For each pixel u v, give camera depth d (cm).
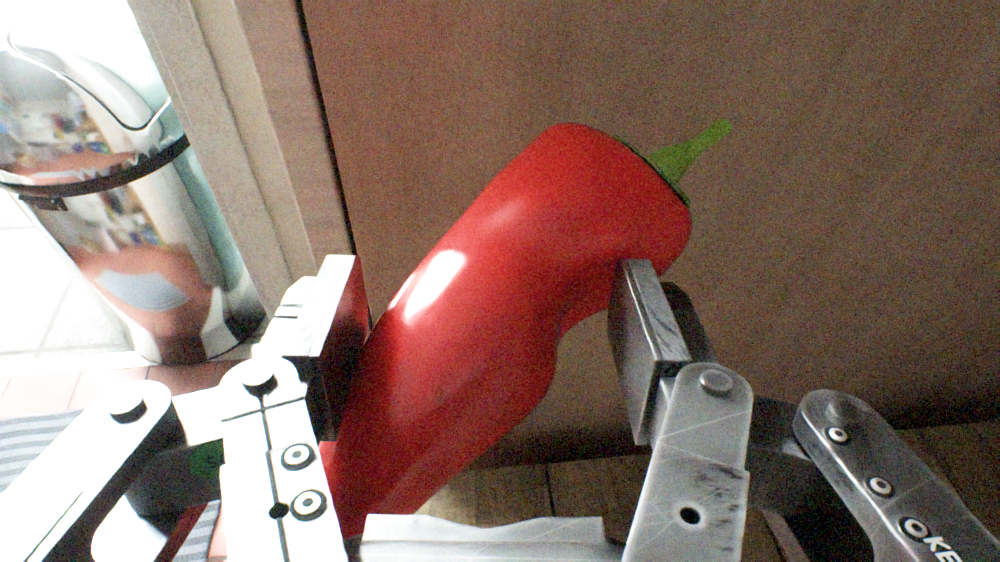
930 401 43.7
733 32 18.9
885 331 34.9
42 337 144.1
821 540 9.4
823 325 33.6
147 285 118.1
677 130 21.7
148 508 9.4
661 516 7.0
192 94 80.7
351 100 19.3
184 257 118.2
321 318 11.0
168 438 9.1
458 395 11.9
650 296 11.8
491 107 20.1
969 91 21.8
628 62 19.4
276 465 7.5
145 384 9.4
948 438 39.0
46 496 7.6
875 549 7.7
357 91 19.1
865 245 28.3
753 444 9.2
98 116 91.8
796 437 9.2
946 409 45.2
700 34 18.9
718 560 6.5
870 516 7.8
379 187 22.3
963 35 19.9
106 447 8.3
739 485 7.3
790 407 9.9
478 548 7.3
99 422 8.7
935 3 18.9
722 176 23.8
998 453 38.5
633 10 18.0
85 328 146.0
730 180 24.0
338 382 11.5
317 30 17.4
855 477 8.1
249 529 6.8
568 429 40.6
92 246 108.2
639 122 21.3
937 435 39.2
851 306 32.4
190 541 114.0
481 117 20.4
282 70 18.4
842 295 31.4
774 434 9.4
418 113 20.0
